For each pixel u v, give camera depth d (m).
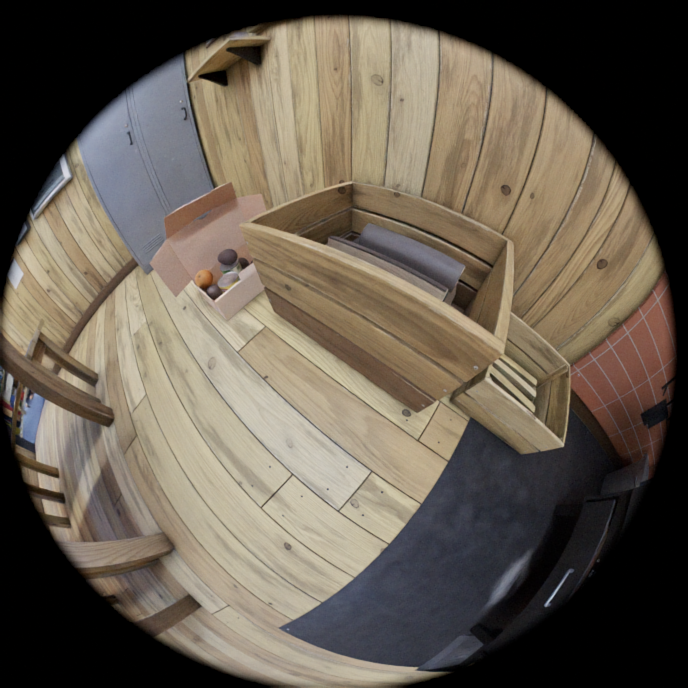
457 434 0.409
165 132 0.313
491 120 0.115
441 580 0.217
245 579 0.233
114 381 0.491
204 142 0.546
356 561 0.276
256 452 0.406
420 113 0.194
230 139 0.490
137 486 0.316
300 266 0.306
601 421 0.249
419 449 0.400
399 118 0.231
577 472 0.260
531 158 0.126
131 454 0.364
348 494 0.360
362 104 0.230
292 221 0.406
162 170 0.501
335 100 0.239
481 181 0.257
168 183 0.595
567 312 0.284
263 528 0.315
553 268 0.260
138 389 0.479
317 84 0.195
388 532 0.310
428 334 0.229
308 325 0.473
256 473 0.381
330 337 0.438
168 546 0.228
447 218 0.377
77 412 0.250
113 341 0.599
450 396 0.458
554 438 0.230
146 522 0.261
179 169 0.583
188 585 0.176
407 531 0.305
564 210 0.149
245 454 0.403
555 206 0.162
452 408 0.442
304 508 0.345
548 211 0.185
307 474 0.383
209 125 0.421
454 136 0.205
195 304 0.687
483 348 0.180
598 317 0.199
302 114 0.312
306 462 0.397
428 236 0.454
